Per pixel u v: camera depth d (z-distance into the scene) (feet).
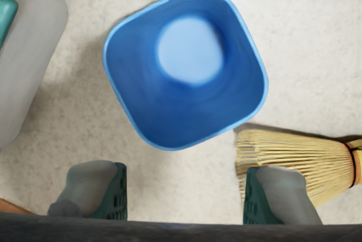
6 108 0.857
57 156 1.073
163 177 1.072
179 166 1.064
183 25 0.985
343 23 0.976
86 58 1.019
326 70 1.001
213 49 0.993
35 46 0.846
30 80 0.929
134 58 0.838
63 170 1.080
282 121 1.030
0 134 0.899
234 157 1.054
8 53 0.720
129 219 1.099
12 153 1.077
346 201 1.066
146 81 0.865
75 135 1.059
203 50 0.995
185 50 0.996
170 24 0.984
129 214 1.096
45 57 0.954
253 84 0.751
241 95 0.788
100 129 1.053
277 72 1.007
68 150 1.068
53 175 1.084
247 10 0.981
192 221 1.093
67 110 1.047
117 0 0.988
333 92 1.011
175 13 0.887
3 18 0.629
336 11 0.971
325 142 0.939
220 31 0.980
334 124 1.026
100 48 1.013
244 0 0.976
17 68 0.805
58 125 1.056
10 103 0.867
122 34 0.726
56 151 1.070
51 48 0.965
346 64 0.996
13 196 1.102
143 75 0.863
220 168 1.061
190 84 1.010
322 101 1.016
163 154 1.059
